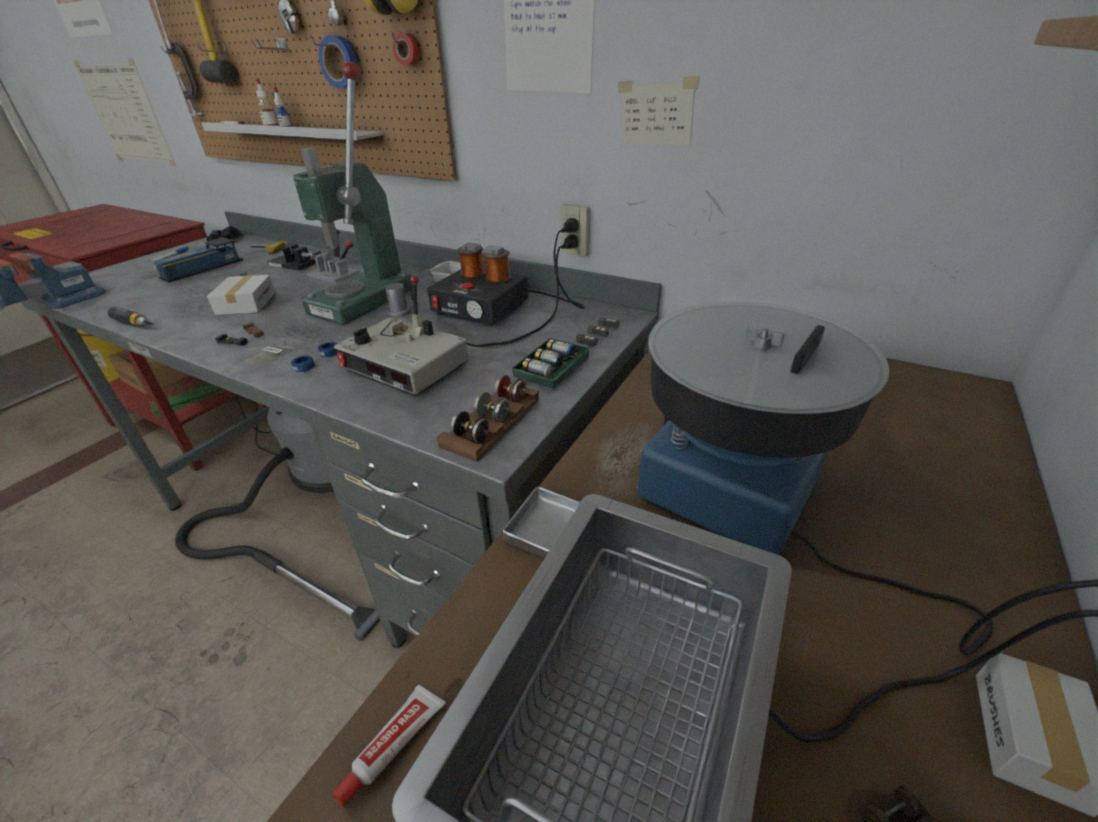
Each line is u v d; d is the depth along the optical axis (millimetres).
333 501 2036
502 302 1228
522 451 848
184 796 1237
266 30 1412
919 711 505
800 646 563
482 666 351
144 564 1810
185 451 2146
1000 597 604
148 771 1283
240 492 2094
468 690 338
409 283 1415
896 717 501
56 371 2793
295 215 1779
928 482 761
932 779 459
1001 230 886
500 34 1131
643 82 1041
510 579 645
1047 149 809
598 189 1200
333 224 1226
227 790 1244
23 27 2008
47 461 2295
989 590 612
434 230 1507
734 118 995
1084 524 634
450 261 1499
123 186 2244
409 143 1369
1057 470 732
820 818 439
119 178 2227
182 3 1512
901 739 486
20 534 1943
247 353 1157
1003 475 769
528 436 880
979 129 836
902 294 1006
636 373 1037
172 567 1795
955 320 985
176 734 1351
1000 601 600
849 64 873
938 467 787
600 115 1114
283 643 1551
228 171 1837
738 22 918
